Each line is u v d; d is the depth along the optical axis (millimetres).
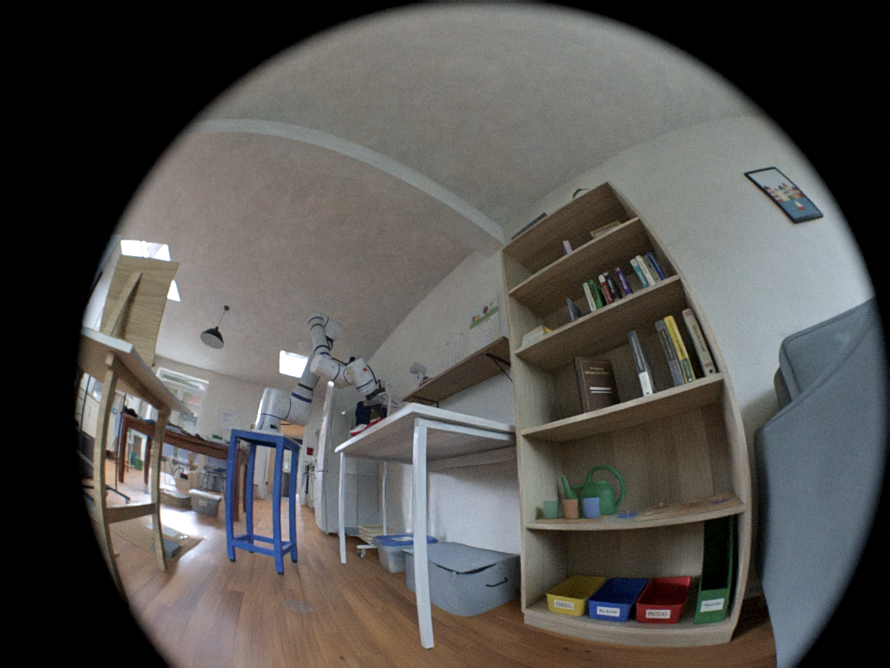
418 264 2225
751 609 261
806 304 303
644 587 599
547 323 1305
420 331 2557
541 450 1002
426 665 446
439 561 990
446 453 1532
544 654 493
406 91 618
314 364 1026
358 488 2463
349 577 1092
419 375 1993
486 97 729
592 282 851
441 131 983
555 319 1268
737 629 228
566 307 1226
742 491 382
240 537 876
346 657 403
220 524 1242
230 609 352
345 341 3387
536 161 1228
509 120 909
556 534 940
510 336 1074
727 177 462
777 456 264
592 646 484
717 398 599
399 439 1116
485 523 1358
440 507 1698
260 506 2900
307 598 708
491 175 1366
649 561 688
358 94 538
